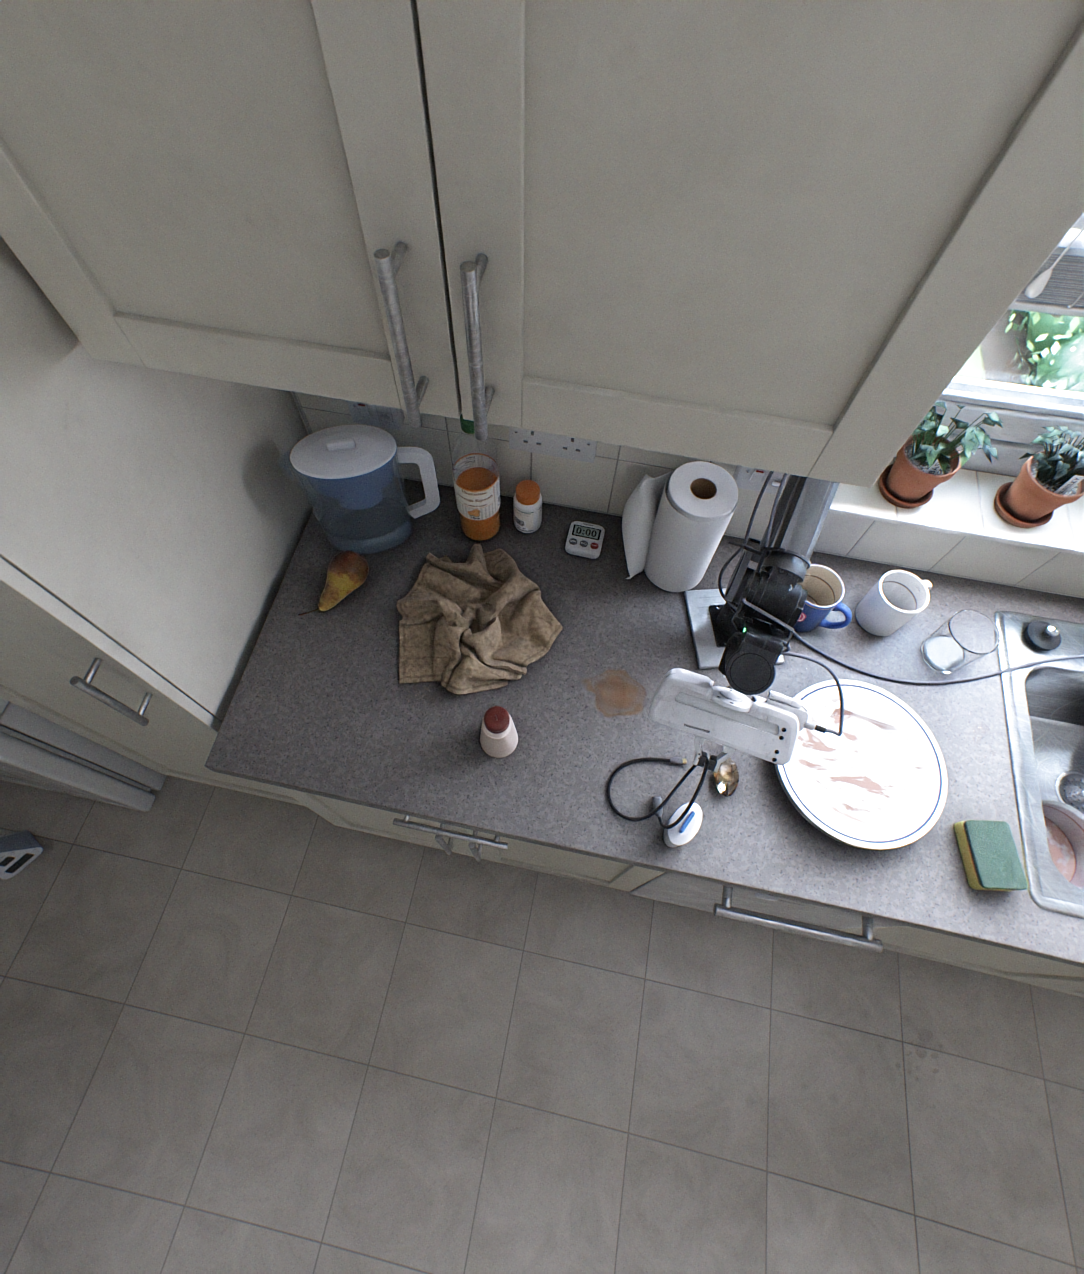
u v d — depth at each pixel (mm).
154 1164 1540
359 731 1061
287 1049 1636
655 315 505
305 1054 1632
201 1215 1501
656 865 974
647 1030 1660
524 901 1792
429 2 359
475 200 447
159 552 869
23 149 497
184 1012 1670
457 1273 1460
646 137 400
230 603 1067
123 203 517
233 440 989
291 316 581
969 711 1084
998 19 328
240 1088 1601
